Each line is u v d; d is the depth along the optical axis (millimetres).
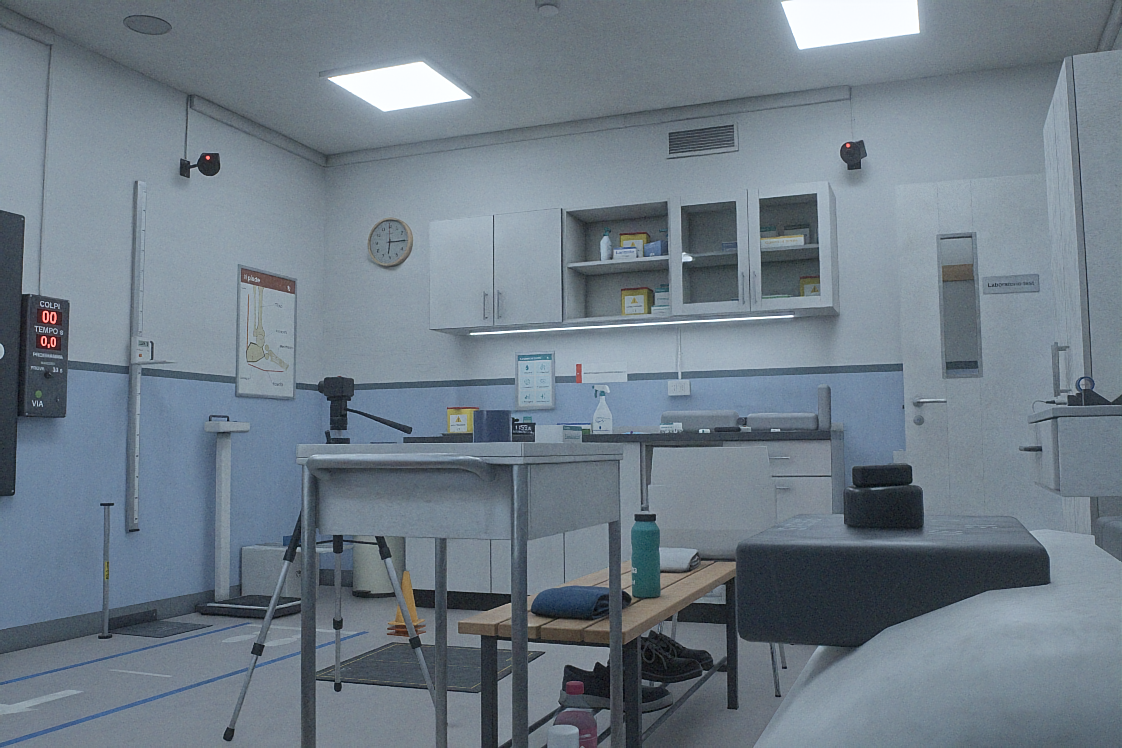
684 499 3396
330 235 6221
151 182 4862
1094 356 2599
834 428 5005
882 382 4951
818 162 5145
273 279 5738
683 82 5047
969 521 401
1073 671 232
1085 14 4215
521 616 1497
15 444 4009
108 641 4246
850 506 383
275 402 5723
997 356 4466
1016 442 4413
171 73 4827
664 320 5129
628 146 5537
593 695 2567
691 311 4988
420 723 2974
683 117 5389
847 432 4996
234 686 3441
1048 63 4767
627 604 2362
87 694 3308
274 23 4280
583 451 1754
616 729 1908
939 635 267
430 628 4573
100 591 4465
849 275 5047
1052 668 235
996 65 4809
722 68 4860
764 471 3322
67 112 4385
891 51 4645
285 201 5879
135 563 4672
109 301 4586
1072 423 1815
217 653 4006
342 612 5034
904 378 4594
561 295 5252
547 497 1600
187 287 5078
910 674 253
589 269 5370
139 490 4716
